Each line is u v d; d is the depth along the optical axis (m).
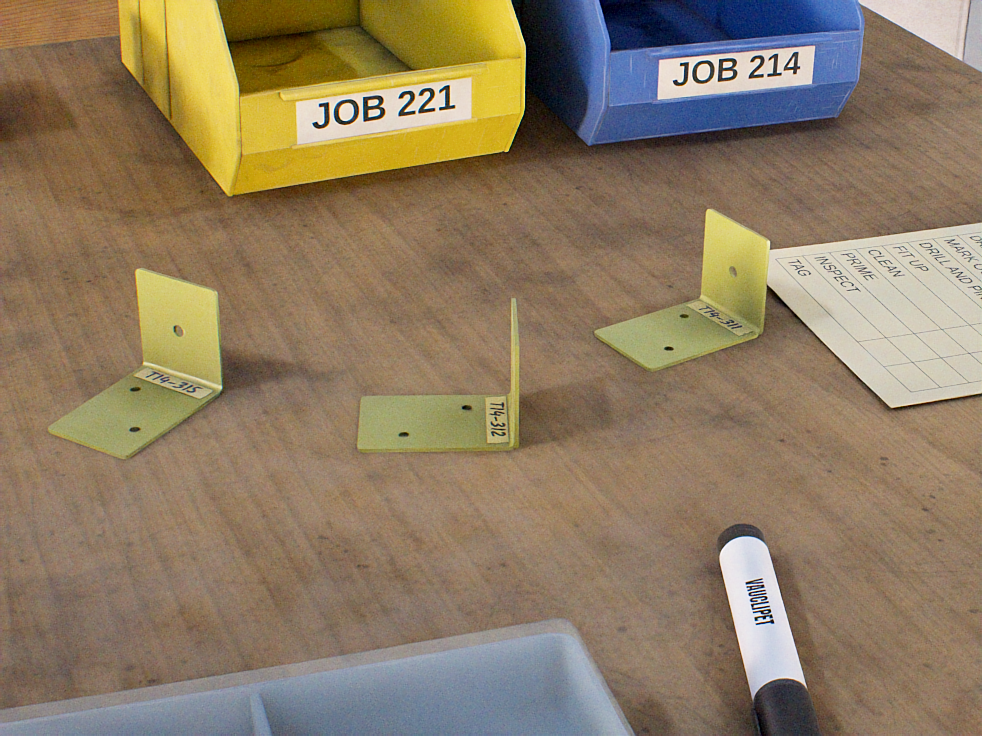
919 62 1.127
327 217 0.854
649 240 0.860
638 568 0.622
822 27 1.023
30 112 0.944
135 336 0.735
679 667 0.575
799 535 0.649
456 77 0.888
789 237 0.876
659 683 0.567
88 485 0.634
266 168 0.861
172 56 0.915
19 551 0.594
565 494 0.659
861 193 0.932
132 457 0.653
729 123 0.993
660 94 0.945
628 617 0.596
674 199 0.906
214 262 0.802
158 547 0.605
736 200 0.911
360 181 0.895
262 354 0.731
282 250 0.818
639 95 0.940
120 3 1.001
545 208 0.883
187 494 0.636
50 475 0.637
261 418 0.687
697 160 0.954
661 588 0.613
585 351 0.757
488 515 0.643
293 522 0.627
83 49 1.037
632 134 0.967
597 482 0.668
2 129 0.920
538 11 0.997
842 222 0.898
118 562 0.595
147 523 0.617
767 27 1.082
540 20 0.996
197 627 0.568
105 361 0.714
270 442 0.672
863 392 0.746
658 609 0.602
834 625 0.602
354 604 0.588
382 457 0.670
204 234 0.827
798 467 0.690
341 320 0.763
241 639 0.565
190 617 0.573
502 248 0.839
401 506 0.642
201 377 0.701
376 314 0.771
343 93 0.857
